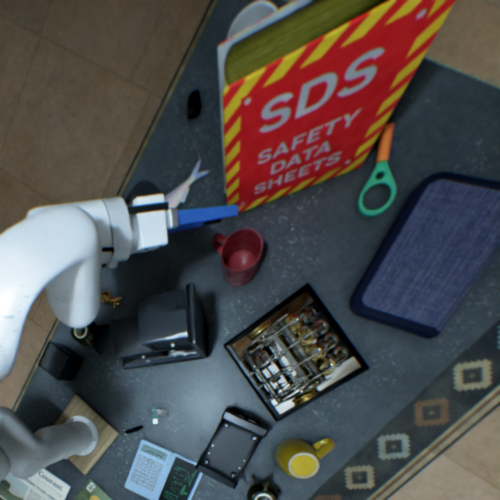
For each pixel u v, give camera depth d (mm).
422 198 539
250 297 686
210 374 747
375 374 632
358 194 589
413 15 338
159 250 735
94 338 765
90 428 870
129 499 891
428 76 528
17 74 1542
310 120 453
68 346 869
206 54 632
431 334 568
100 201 383
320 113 444
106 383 849
